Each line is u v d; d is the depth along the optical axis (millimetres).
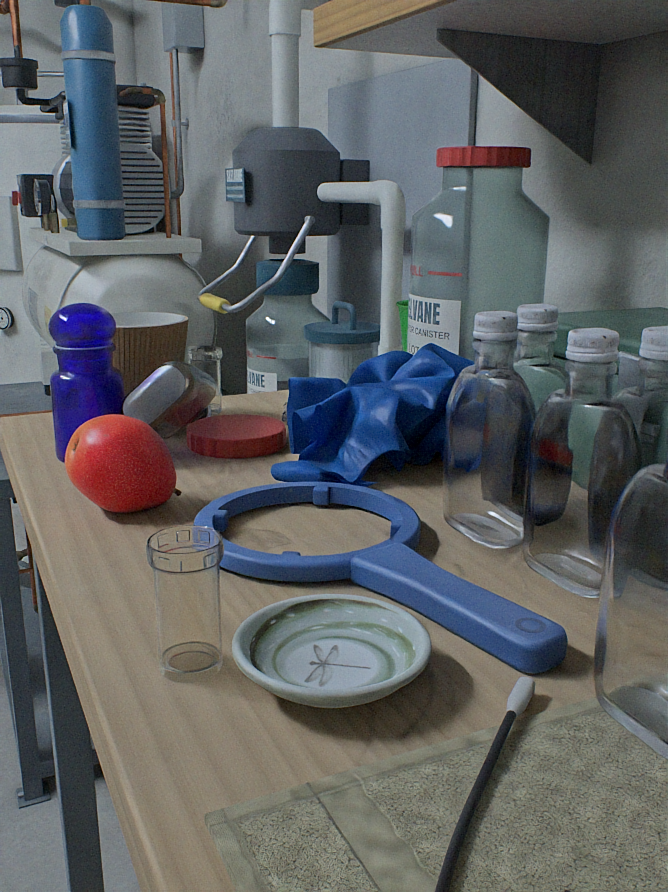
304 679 406
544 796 334
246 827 317
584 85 894
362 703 381
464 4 706
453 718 391
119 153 1504
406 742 374
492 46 837
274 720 389
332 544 583
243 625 425
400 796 334
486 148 808
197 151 2207
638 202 873
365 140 1358
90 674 425
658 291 863
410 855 304
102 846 1536
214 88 2027
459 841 305
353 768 350
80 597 505
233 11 1853
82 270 1533
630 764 353
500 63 846
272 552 570
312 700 371
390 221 1108
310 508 649
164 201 1602
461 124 1117
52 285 1650
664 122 831
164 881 298
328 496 645
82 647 449
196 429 795
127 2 2624
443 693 411
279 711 395
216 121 2042
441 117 1157
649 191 859
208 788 344
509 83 856
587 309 960
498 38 837
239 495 629
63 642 508
